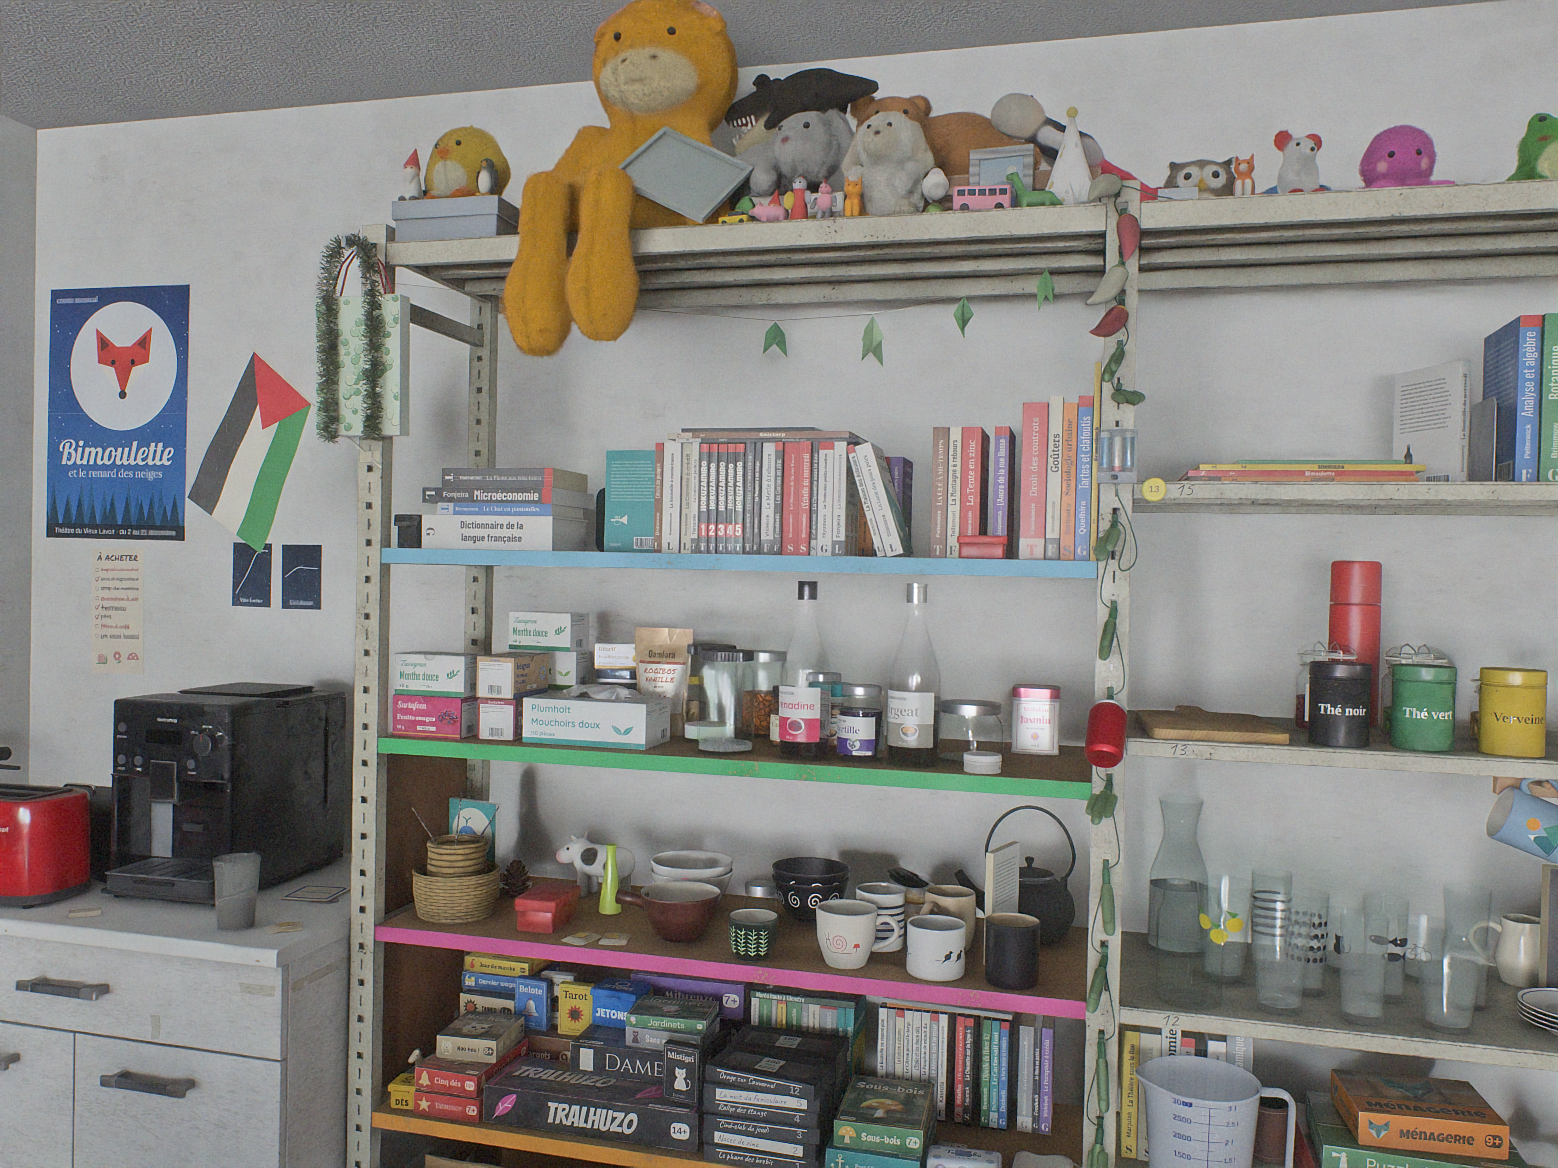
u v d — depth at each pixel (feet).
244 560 9.288
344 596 9.074
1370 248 6.262
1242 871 7.483
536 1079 6.825
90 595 9.661
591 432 8.556
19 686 9.722
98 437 9.622
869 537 7.020
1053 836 7.771
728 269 7.142
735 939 6.347
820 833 8.160
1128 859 7.654
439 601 8.872
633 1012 6.883
